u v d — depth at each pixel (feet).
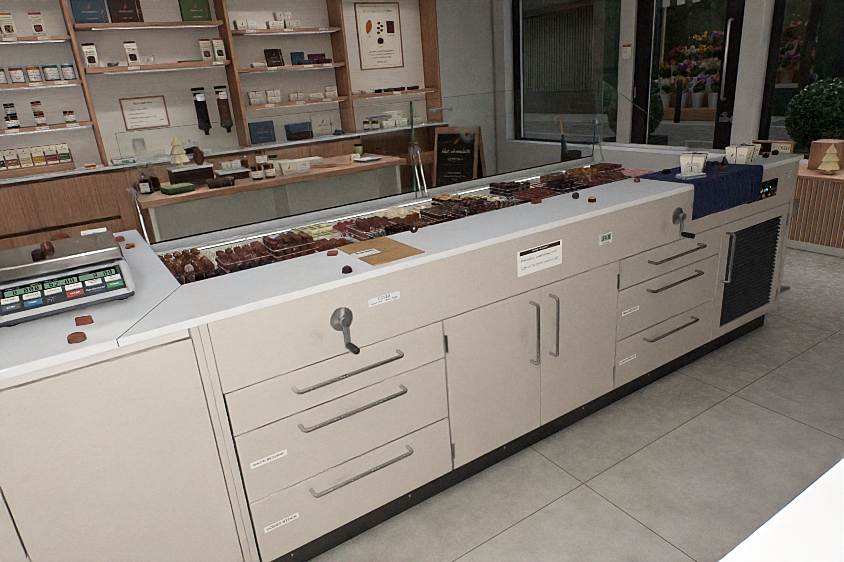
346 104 18.963
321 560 5.668
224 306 4.435
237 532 4.993
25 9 14.387
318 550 5.709
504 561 5.481
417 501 6.290
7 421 3.797
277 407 4.868
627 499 6.125
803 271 11.860
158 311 4.445
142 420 4.277
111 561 4.420
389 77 20.223
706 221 7.690
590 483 6.401
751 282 8.841
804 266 12.122
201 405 4.497
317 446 5.190
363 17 19.138
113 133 16.095
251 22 16.745
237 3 16.979
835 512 1.851
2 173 14.401
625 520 5.849
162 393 4.308
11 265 4.574
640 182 7.600
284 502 5.149
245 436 4.773
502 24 21.601
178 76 16.618
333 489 5.241
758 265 8.839
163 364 4.257
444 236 5.842
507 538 5.747
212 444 4.631
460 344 5.827
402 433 5.705
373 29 19.432
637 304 7.313
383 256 5.305
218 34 16.911
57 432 3.980
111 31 15.473
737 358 8.735
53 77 14.430
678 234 7.415
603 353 7.182
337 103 19.426
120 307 4.599
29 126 14.911
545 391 6.751
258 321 4.579
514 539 5.727
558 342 6.443
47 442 3.961
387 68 20.046
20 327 4.353
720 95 15.301
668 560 5.345
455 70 21.675
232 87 17.103
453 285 5.582
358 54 19.394
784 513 1.864
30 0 14.395
